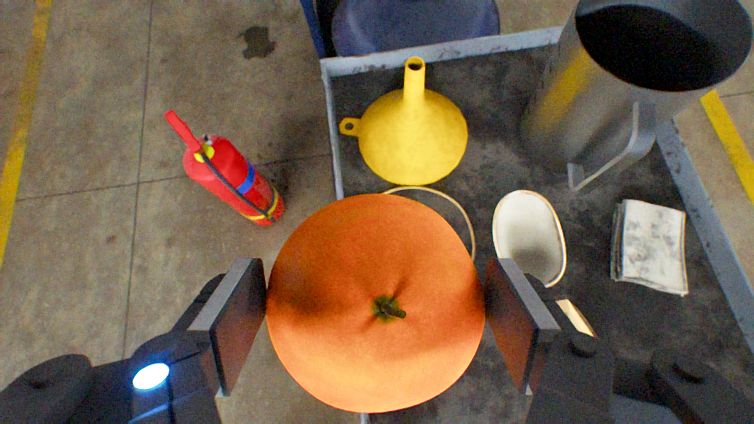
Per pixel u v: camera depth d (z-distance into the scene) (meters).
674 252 0.424
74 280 1.351
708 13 0.345
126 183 1.464
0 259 1.392
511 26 1.596
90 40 1.708
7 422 0.063
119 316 1.299
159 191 1.444
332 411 1.165
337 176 0.468
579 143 0.402
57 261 1.378
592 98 0.338
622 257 0.423
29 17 1.771
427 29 0.763
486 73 0.538
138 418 0.059
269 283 0.117
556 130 0.409
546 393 0.063
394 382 0.100
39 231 1.420
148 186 1.454
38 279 1.360
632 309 0.425
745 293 0.404
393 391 0.101
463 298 0.107
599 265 0.443
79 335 1.287
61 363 0.073
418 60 0.374
